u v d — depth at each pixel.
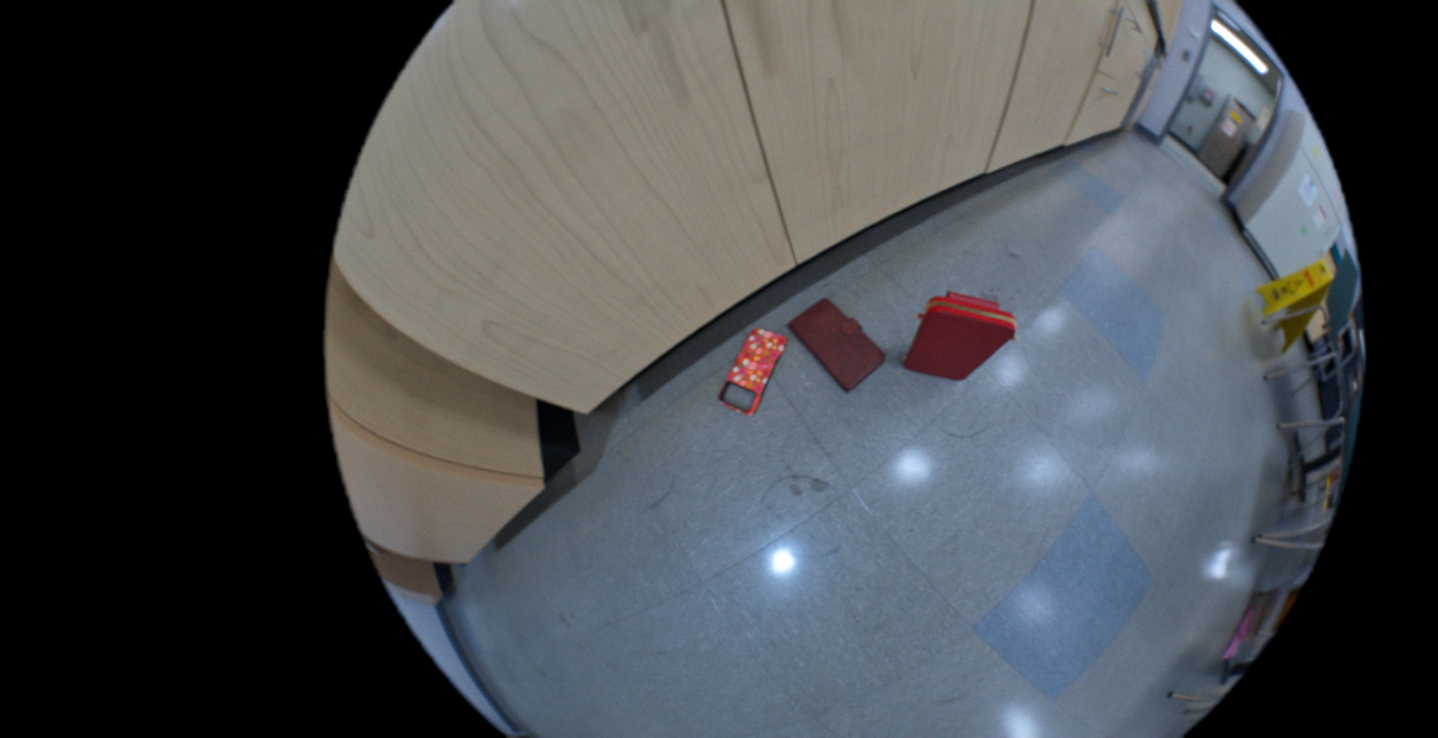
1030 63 0.295
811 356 0.458
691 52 0.123
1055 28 0.227
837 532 0.331
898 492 0.352
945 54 0.233
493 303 0.133
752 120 0.203
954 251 0.552
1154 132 1.258
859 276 0.531
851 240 0.580
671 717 0.142
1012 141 0.484
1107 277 0.507
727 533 0.332
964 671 0.207
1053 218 0.607
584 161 0.133
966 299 0.278
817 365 0.450
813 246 0.402
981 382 0.418
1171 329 0.426
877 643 0.248
